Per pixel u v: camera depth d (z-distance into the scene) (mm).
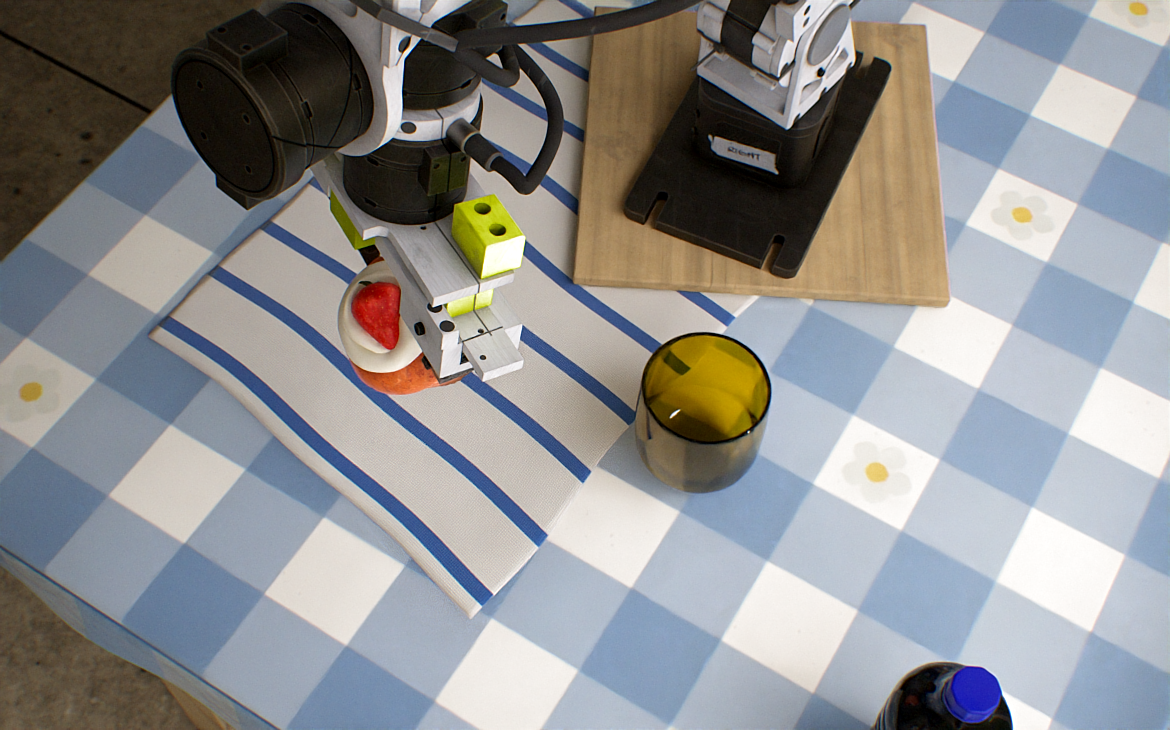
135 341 940
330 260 975
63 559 859
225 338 941
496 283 627
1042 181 1021
